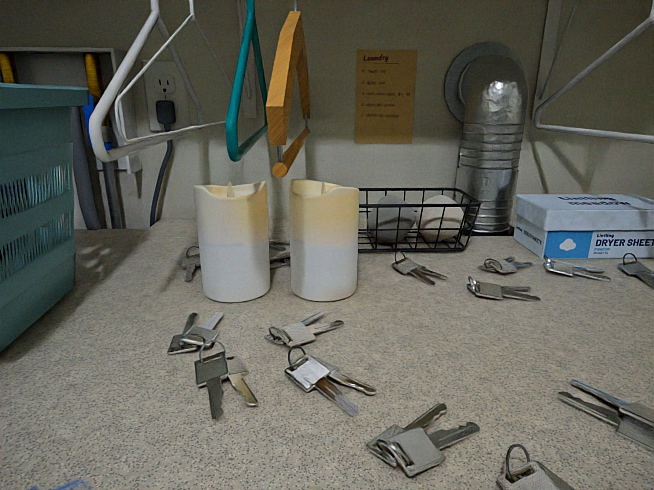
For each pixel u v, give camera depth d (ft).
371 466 0.866
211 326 1.352
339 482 0.829
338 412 1.013
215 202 1.431
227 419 0.990
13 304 1.238
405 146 2.519
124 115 2.275
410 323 1.413
